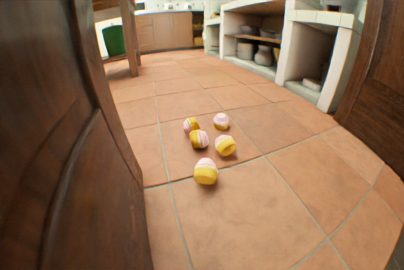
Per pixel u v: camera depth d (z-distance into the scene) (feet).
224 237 0.855
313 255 0.647
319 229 0.789
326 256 0.611
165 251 0.775
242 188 1.172
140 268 0.493
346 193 0.974
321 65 2.951
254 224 0.913
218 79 3.510
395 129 0.968
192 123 1.652
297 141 1.628
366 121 1.405
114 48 3.599
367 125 1.397
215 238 0.852
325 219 0.838
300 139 1.656
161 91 2.943
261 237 0.829
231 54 5.751
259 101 2.505
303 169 1.279
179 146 1.605
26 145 0.174
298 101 2.573
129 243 0.514
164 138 1.719
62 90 0.324
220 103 2.427
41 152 0.228
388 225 0.569
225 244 0.814
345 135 1.685
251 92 2.840
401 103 0.845
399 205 0.646
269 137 1.704
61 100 0.318
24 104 0.175
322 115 2.152
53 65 0.274
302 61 2.917
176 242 0.830
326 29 2.068
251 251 0.759
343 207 0.874
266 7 3.218
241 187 1.181
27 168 0.169
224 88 2.999
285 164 1.352
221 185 1.207
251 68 4.206
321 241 0.711
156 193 1.145
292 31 2.377
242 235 0.856
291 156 1.434
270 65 4.391
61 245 0.176
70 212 0.252
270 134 1.751
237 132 1.790
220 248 0.794
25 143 0.171
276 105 2.410
